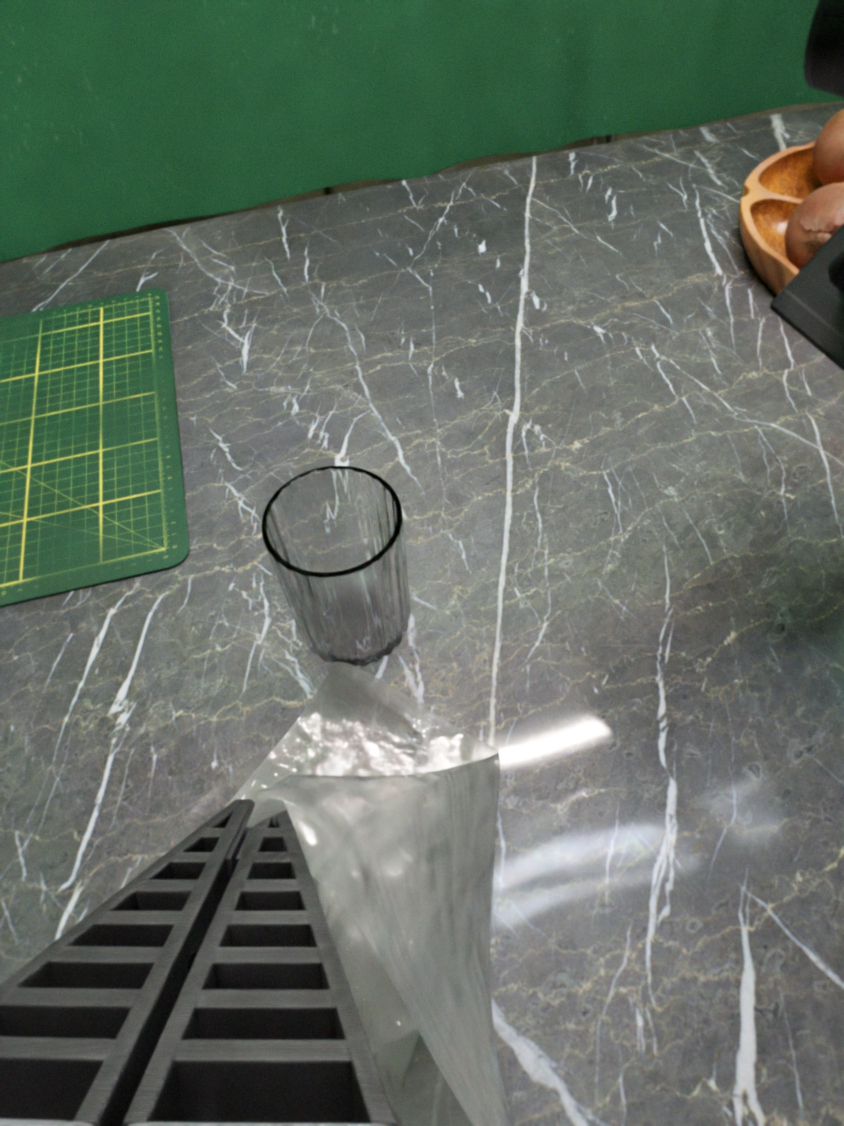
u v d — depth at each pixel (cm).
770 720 37.6
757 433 49.2
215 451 49.9
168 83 57.7
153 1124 8.7
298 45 58.9
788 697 38.3
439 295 58.9
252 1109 9.9
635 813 35.2
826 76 23.9
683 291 58.3
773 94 74.8
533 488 47.1
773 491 46.3
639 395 51.6
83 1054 9.8
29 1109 9.9
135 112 59.0
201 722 38.7
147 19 53.9
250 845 15.2
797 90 75.2
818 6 22.4
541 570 43.4
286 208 67.4
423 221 65.3
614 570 43.3
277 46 58.3
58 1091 9.8
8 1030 10.8
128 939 12.7
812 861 33.6
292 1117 9.9
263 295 59.8
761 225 60.7
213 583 43.7
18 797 36.7
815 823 34.6
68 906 33.7
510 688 39.2
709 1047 29.7
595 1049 29.8
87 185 62.5
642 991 30.9
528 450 48.9
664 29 66.0
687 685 38.9
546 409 51.1
